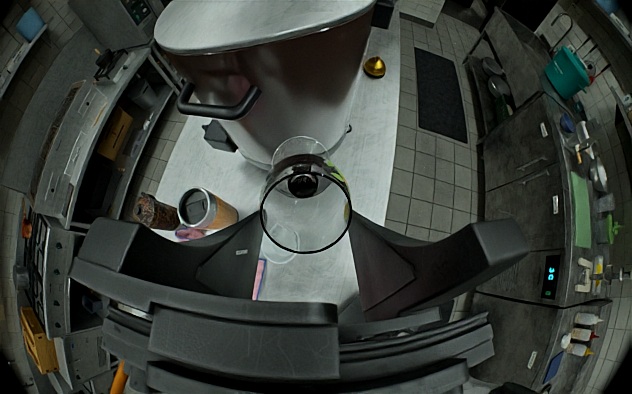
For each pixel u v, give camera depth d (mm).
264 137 290
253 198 537
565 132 611
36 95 498
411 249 61
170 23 144
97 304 963
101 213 1224
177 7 147
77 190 795
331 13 139
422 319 63
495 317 805
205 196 377
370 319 97
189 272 51
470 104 1692
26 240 519
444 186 1460
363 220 114
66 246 698
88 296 952
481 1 2688
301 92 211
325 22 138
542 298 527
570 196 508
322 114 272
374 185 542
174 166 568
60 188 702
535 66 765
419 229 1376
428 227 1378
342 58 192
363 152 568
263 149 332
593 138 385
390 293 73
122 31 880
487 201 1253
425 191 1452
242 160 567
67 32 555
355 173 552
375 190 538
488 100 1480
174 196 542
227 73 165
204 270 58
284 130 276
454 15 2256
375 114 603
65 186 745
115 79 968
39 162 586
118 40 965
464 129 1600
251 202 534
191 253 53
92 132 881
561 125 607
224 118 178
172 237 508
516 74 952
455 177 1478
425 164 1511
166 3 1103
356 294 467
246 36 133
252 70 165
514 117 1037
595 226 445
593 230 441
